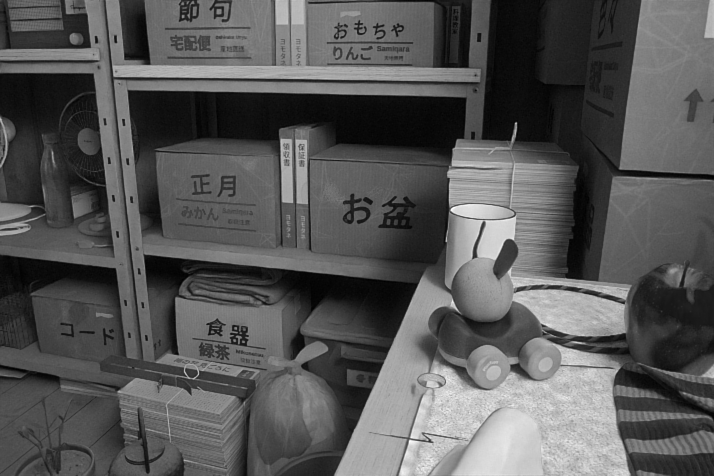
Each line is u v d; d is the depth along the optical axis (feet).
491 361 1.365
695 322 1.325
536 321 1.490
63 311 5.683
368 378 4.902
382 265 4.494
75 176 6.821
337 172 4.517
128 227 5.067
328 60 4.388
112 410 5.644
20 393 5.902
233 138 6.139
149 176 6.547
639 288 1.423
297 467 3.670
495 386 1.391
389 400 1.375
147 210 6.682
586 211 2.836
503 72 5.245
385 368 1.519
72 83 6.479
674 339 1.350
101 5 4.487
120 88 4.614
